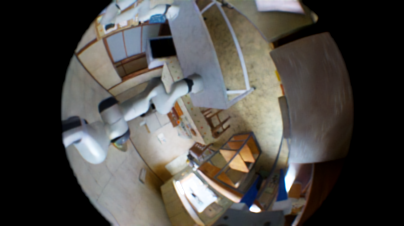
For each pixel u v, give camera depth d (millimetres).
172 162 2823
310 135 88
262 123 1051
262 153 1237
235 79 1084
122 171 798
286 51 78
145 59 2606
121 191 402
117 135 199
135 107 321
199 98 765
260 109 997
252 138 1228
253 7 64
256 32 529
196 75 606
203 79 608
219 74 498
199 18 323
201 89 650
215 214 846
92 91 537
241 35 670
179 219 649
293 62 79
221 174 808
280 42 114
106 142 114
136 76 1963
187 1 234
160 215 614
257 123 1119
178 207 986
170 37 999
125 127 243
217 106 634
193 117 1035
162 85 452
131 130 2174
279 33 76
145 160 2259
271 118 913
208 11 647
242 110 1238
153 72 2428
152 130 2128
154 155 2504
